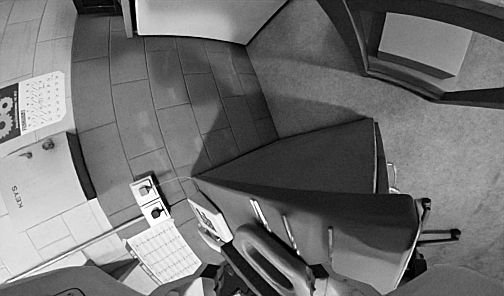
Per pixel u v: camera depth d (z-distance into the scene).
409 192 0.459
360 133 0.284
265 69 0.902
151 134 0.500
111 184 0.358
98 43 0.279
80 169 0.252
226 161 0.753
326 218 0.081
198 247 0.568
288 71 0.779
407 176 0.457
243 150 0.838
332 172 0.155
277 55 0.779
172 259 0.466
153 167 0.495
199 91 0.676
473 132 0.175
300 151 0.342
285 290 0.113
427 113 0.319
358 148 0.194
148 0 0.252
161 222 0.478
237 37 0.752
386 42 0.232
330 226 0.078
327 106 0.693
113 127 0.380
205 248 0.590
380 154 0.179
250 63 0.965
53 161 0.165
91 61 0.275
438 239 0.297
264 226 0.161
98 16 0.237
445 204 0.305
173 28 0.464
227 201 0.242
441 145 0.299
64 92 0.207
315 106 0.749
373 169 0.116
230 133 0.790
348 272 0.077
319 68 0.630
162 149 0.531
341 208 0.077
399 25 0.180
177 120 0.589
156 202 0.438
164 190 0.516
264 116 0.994
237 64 0.876
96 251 0.250
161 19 0.374
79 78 0.249
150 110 0.499
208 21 0.523
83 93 0.272
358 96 0.543
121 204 0.374
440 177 0.321
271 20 0.672
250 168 0.355
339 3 0.082
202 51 0.693
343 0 0.075
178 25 0.461
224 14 0.512
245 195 0.168
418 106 0.342
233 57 0.857
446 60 0.129
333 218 0.076
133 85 0.436
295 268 0.106
